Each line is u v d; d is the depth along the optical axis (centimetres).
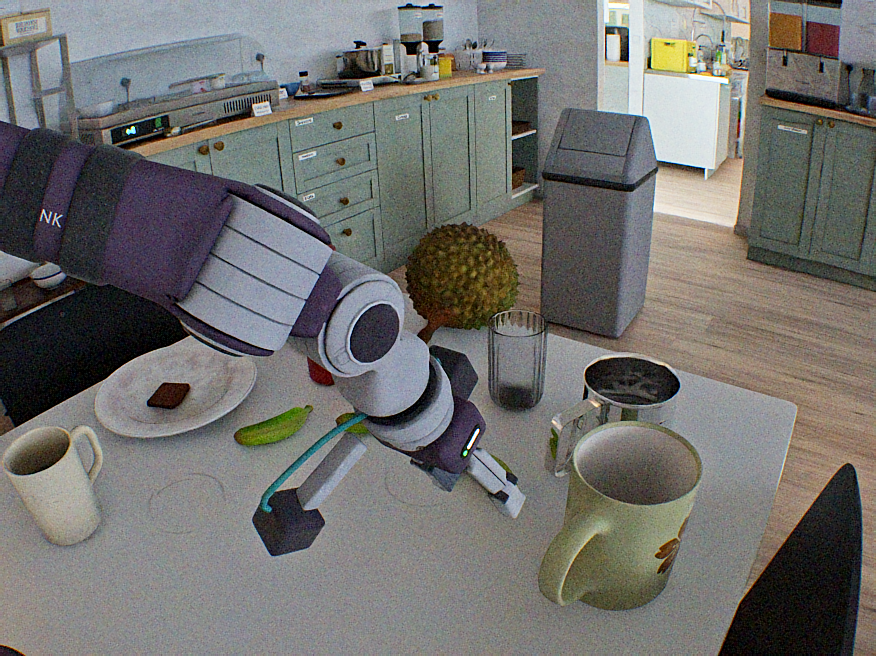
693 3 432.9
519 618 43.2
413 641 41.7
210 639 41.3
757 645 47.8
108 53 198.5
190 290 18.0
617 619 42.1
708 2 456.6
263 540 26.5
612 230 212.9
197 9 224.2
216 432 66.5
